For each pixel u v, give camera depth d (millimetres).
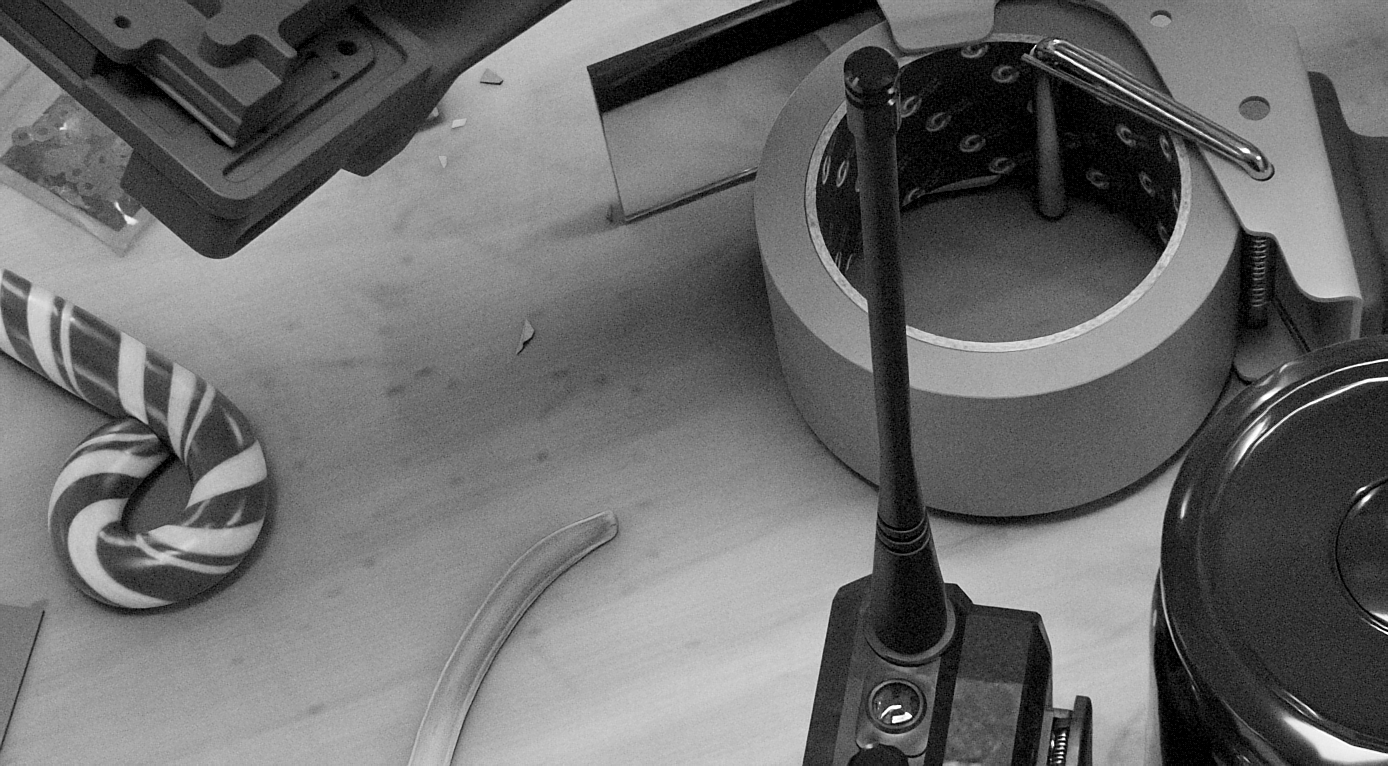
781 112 724
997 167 767
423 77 552
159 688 727
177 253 785
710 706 714
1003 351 687
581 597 730
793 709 712
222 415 743
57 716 726
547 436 751
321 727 719
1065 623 716
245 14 522
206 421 742
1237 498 559
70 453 760
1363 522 554
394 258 779
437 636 728
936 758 577
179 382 748
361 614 732
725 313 764
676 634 723
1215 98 707
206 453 738
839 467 741
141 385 748
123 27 524
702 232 776
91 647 734
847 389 703
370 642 728
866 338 693
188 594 731
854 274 766
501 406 756
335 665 726
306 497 748
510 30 573
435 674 723
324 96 541
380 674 724
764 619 723
